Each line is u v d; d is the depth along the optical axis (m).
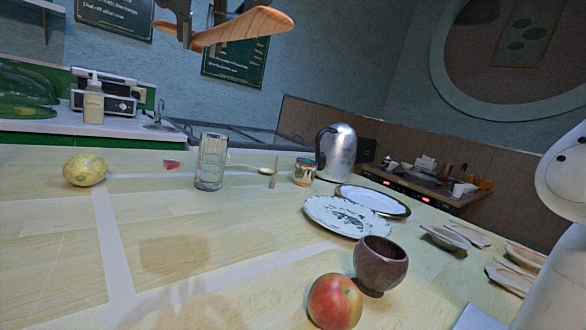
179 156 0.901
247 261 0.424
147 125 1.103
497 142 2.460
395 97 3.239
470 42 2.625
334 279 0.327
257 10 0.124
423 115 2.980
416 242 0.654
